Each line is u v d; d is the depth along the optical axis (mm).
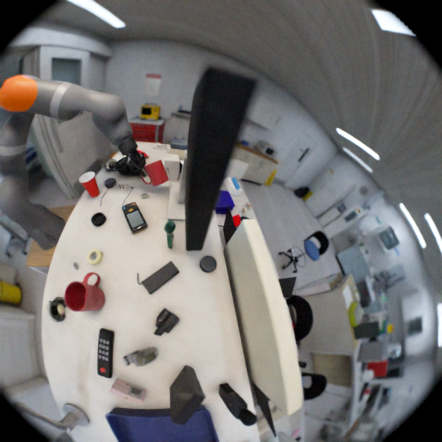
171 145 698
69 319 142
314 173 3749
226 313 343
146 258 365
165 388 138
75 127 736
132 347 191
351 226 2652
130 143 331
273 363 153
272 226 2417
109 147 1956
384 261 1454
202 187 149
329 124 1687
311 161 3253
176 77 1221
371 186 1916
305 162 3291
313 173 3747
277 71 952
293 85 1142
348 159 2526
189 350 240
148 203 496
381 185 1515
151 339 227
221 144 104
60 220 373
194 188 148
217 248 486
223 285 402
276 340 169
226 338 290
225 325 317
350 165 2504
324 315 865
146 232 418
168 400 110
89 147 1203
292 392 80
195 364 215
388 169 808
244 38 427
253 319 265
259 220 2374
